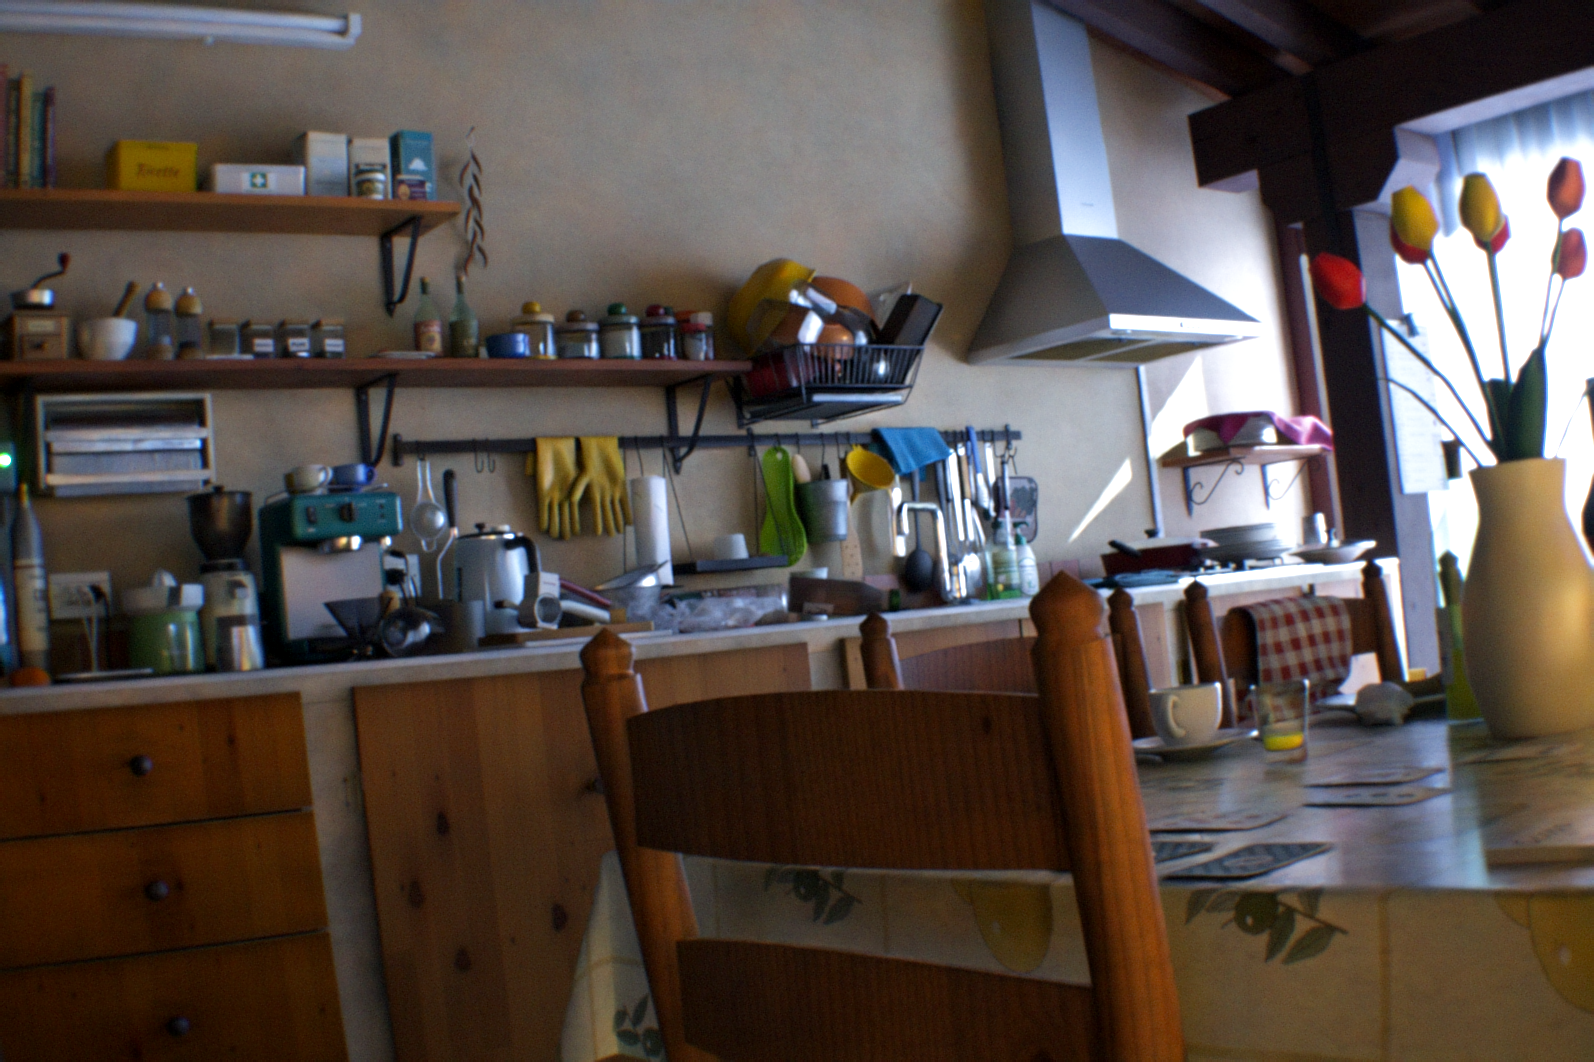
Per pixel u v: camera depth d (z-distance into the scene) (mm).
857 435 4102
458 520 3491
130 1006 2273
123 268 3105
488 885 2646
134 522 3069
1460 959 669
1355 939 714
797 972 787
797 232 4114
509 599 3151
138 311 3117
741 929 1078
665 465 3812
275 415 3272
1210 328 4224
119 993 2266
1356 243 4491
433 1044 2556
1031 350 4240
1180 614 3731
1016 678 1665
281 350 3294
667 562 3435
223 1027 2356
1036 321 4234
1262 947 755
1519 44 4031
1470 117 4304
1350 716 1637
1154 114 4984
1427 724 1436
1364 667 4087
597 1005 1197
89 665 2968
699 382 3821
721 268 3966
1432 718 1484
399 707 2602
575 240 3737
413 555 3365
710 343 3762
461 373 3357
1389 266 4569
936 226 4389
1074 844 648
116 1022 2255
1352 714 1657
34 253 2994
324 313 3360
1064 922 856
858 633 3191
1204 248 5043
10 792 2212
